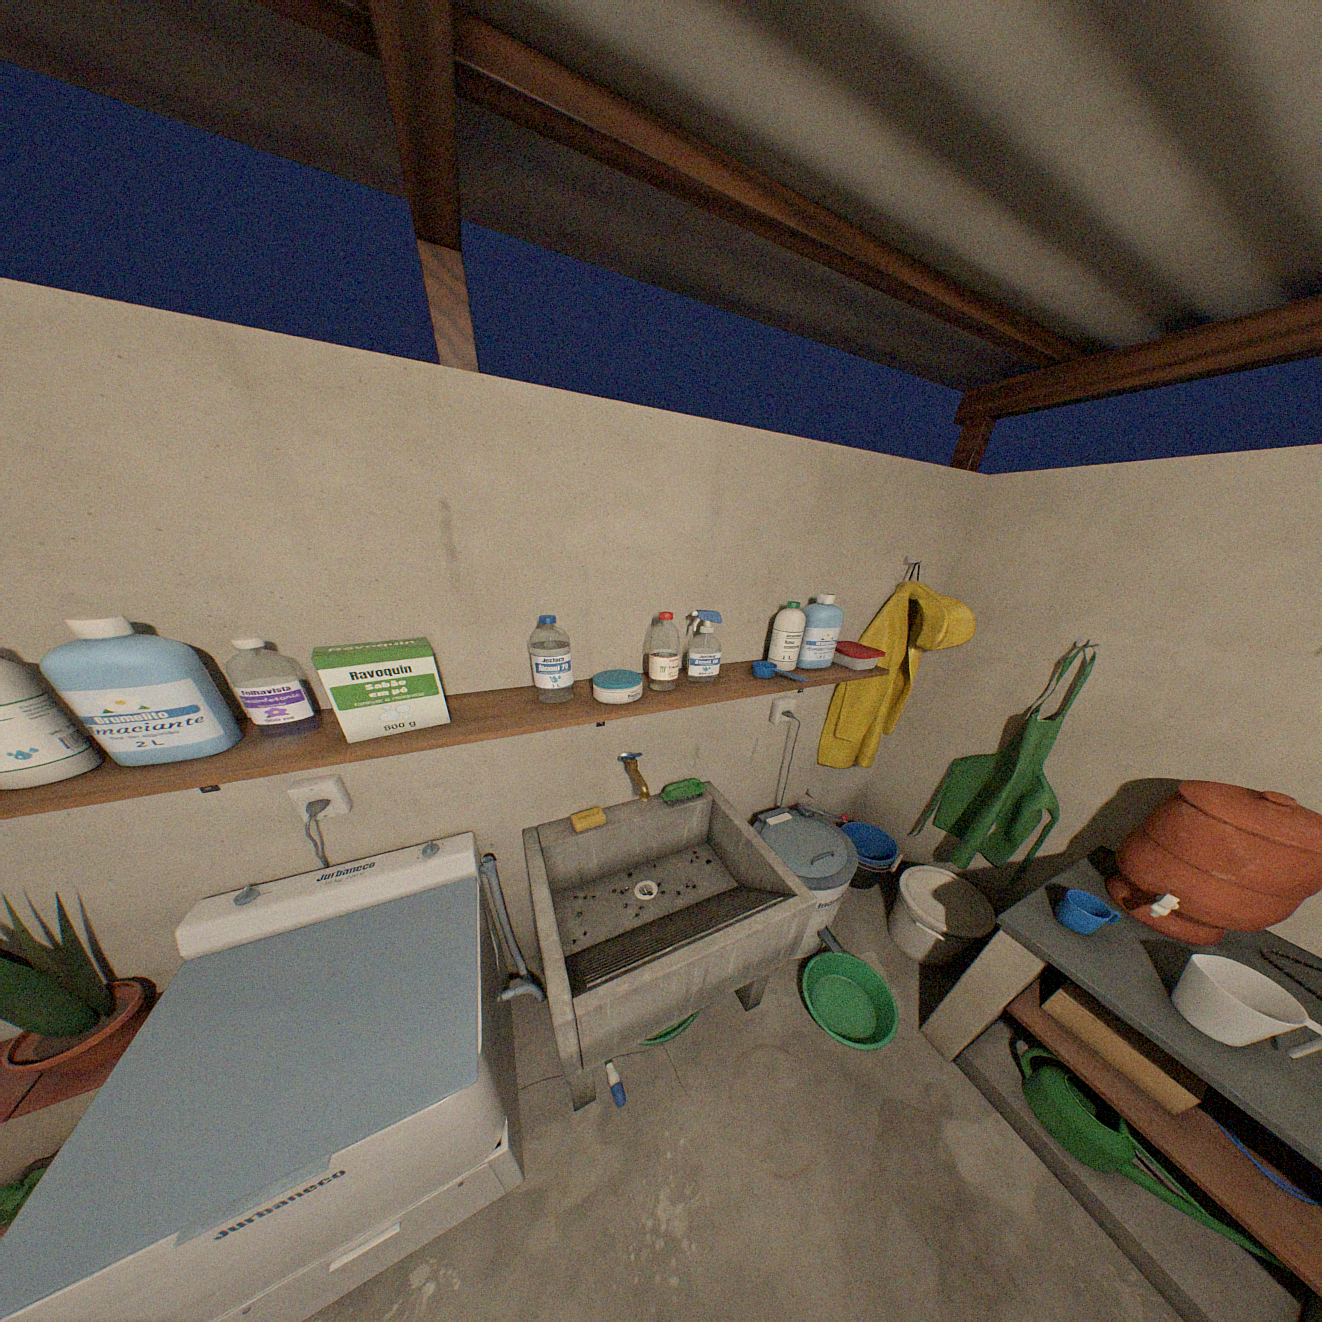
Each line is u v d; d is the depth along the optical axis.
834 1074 1.178
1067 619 1.208
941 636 1.203
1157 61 0.447
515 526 0.790
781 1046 1.237
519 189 0.661
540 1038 1.226
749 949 0.929
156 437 0.548
